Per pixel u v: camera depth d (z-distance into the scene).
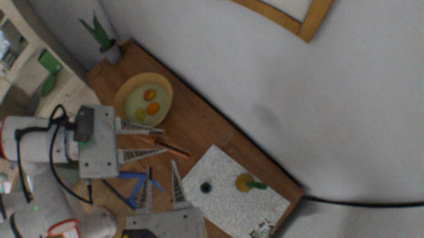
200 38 0.391
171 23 0.428
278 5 0.166
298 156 0.445
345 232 0.245
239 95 0.473
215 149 0.620
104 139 0.234
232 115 0.631
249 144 0.629
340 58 0.155
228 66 0.401
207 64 0.476
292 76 0.261
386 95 0.114
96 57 1.157
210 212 0.533
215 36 0.341
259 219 0.515
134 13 0.555
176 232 0.192
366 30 0.093
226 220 0.520
